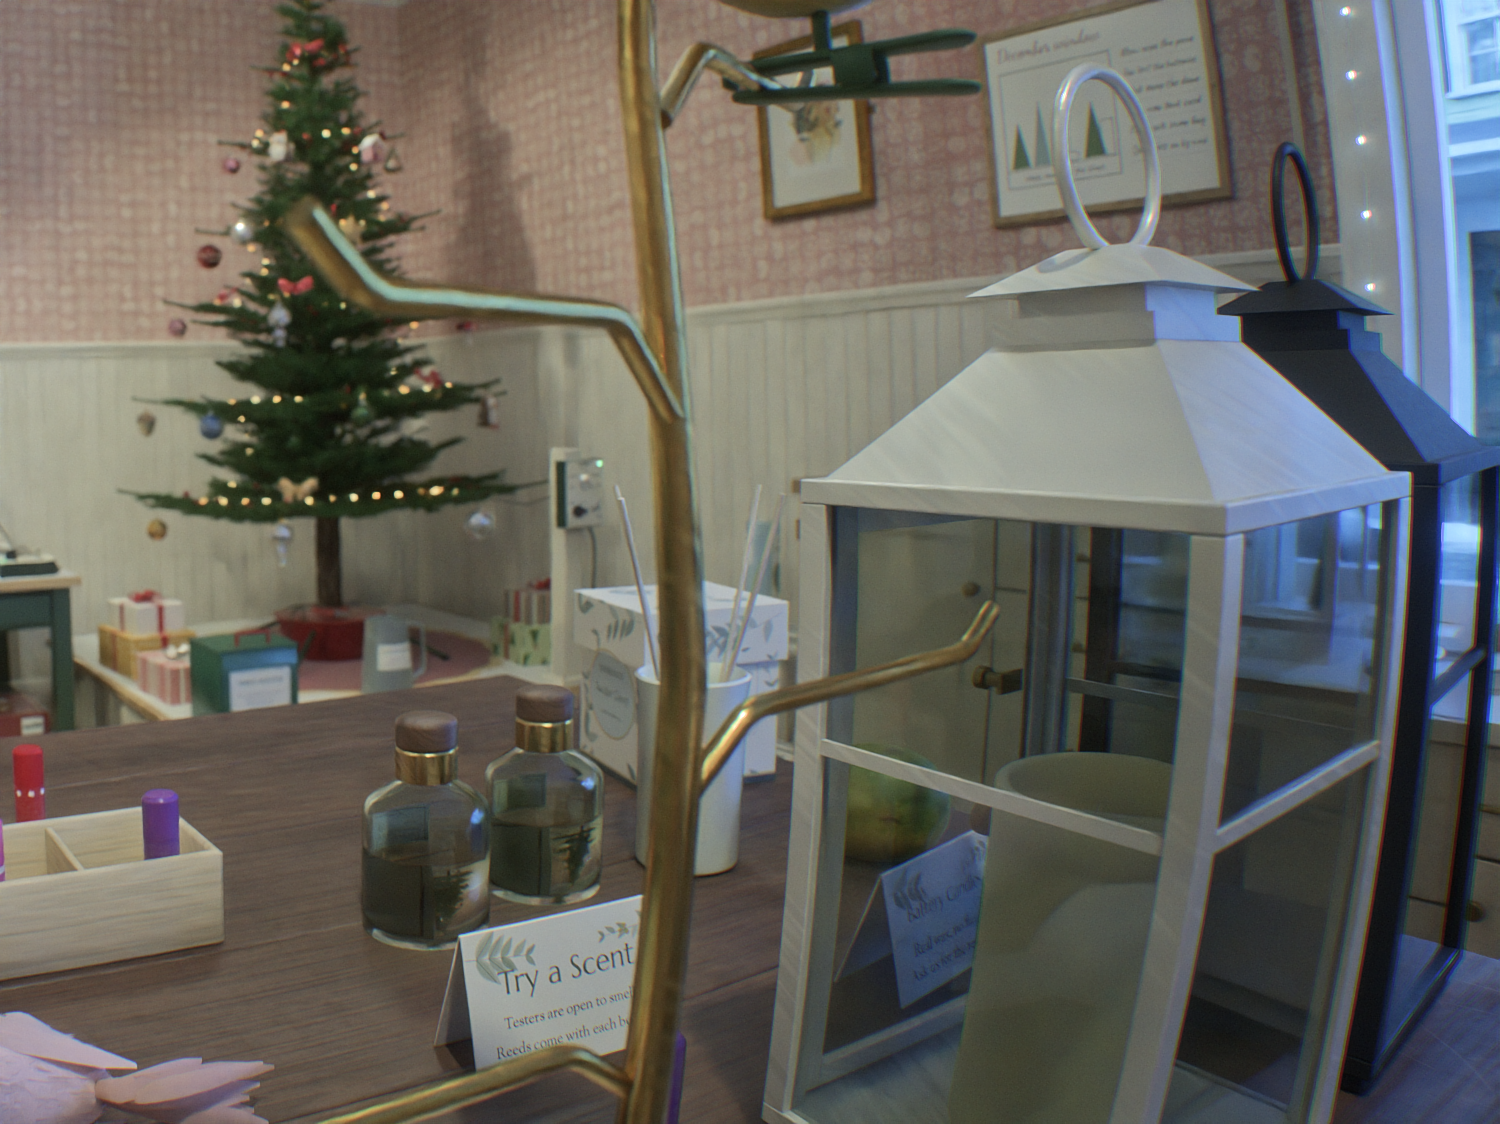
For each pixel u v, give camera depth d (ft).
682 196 10.479
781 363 9.477
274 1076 1.503
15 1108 1.252
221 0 14.116
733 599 2.621
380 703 3.519
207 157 14.090
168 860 1.898
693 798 0.682
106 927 1.860
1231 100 5.659
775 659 2.544
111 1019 1.678
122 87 13.719
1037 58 6.957
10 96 13.278
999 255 7.458
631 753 2.596
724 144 9.935
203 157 14.073
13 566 10.355
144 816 1.960
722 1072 1.405
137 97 13.783
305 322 11.368
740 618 2.532
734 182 9.860
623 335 0.637
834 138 8.739
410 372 11.478
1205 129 5.837
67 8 13.477
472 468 13.916
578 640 2.849
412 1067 1.505
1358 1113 0.978
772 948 1.745
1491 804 3.513
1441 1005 1.134
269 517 10.975
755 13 0.811
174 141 13.947
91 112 13.600
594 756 2.788
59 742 3.210
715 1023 1.535
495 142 13.174
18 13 13.285
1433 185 4.709
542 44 12.247
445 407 11.466
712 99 10.023
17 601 10.355
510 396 13.154
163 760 3.015
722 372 10.128
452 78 13.896
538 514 12.758
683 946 0.683
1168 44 5.997
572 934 1.526
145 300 13.864
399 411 11.497
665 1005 0.679
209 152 14.098
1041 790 1.173
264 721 3.367
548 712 2.036
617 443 11.511
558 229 12.221
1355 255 4.961
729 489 10.102
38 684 13.476
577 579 10.037
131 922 1.874
